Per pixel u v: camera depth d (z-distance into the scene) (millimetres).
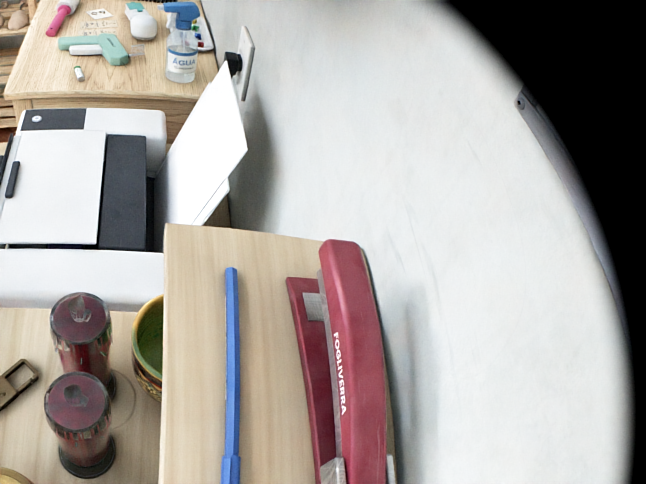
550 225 118
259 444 276
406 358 265
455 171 185
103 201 697
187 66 779
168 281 311
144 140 737
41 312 536
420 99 200
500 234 157
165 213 741
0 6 1328
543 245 126
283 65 449
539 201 121
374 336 231
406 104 218
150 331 483
